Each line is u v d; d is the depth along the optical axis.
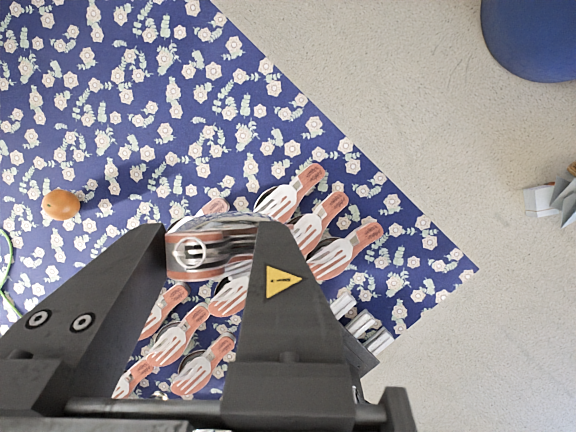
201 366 0.476
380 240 0.444
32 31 0.447
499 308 1.158
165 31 0.427
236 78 0.428
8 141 0.480
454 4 1.007
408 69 1.054
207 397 0.520
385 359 1.241
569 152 1.044
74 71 0.450
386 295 0.456
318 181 0.417
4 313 0.535
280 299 0.100
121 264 0.118
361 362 0.446
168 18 0.424
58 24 0.441
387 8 1.030
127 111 0.452
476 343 1.190
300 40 1.076
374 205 0.436
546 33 0.786
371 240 0.421
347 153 0.428
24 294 0.524
